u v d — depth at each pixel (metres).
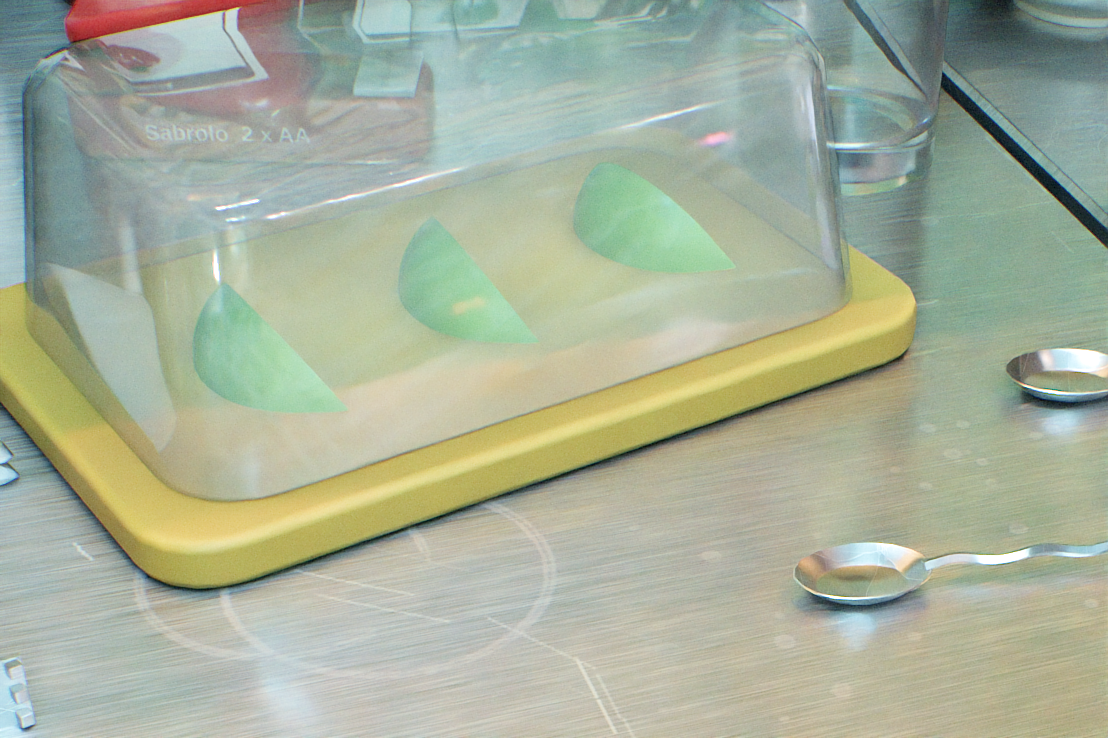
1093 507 0.525
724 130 0.671
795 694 0.466
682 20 0.733
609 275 0.573
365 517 0.494
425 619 0.480
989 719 0.463
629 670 0.470
